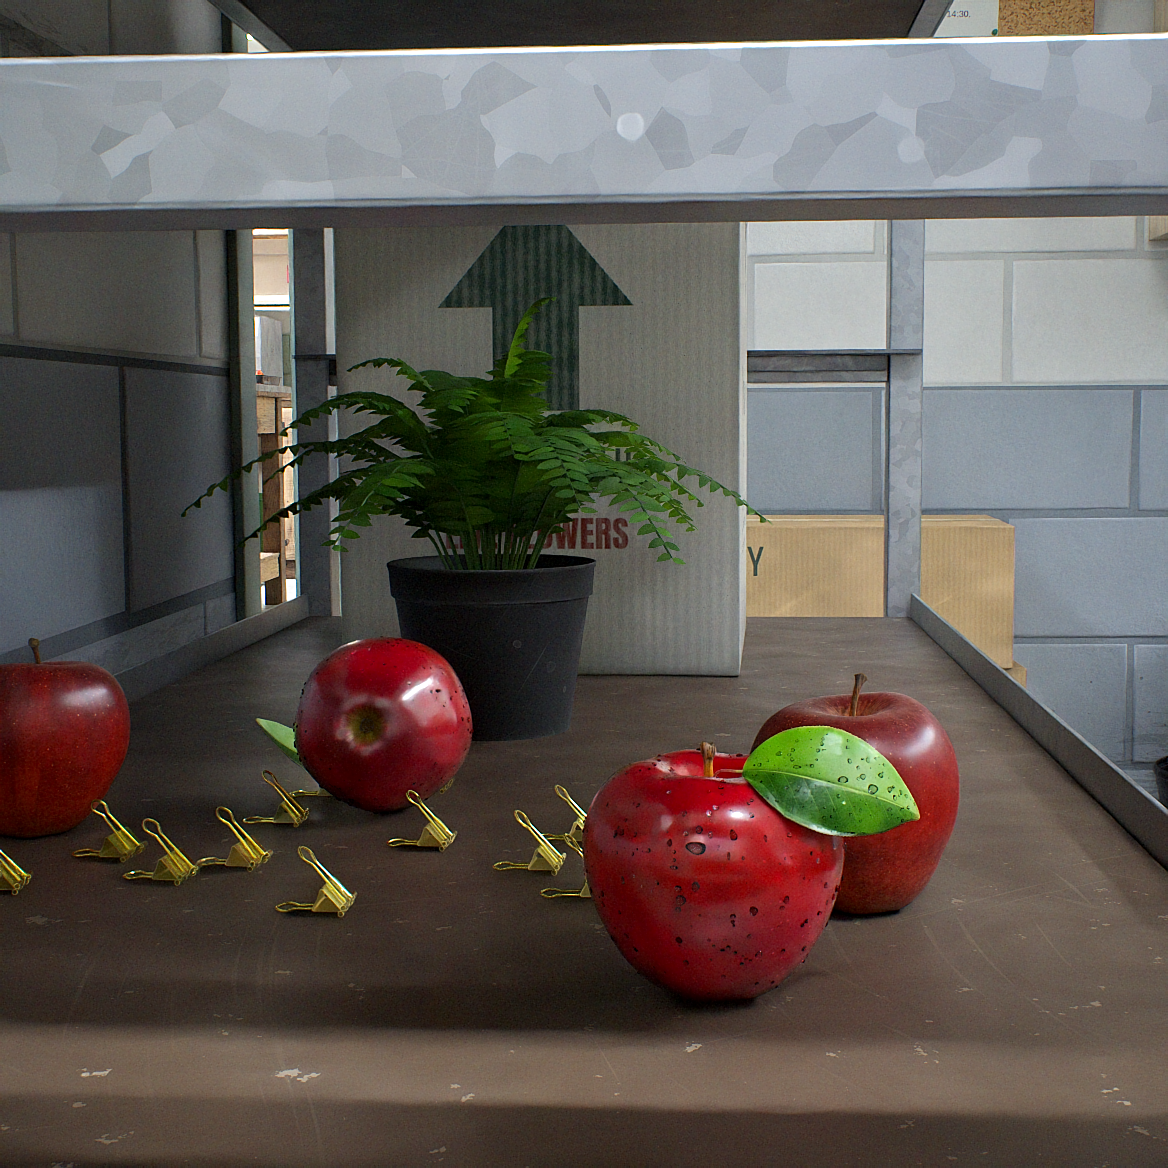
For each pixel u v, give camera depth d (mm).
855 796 512
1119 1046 494
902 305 1555
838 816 510
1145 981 551
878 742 605
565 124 268
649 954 520
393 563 1019
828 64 265
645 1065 482
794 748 517
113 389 1304
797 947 519
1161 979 553
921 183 265
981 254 2730
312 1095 462
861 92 265
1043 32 2678
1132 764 2789
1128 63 262
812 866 511
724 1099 458
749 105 266
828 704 645
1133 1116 445
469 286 1205
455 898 652
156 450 1404
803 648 1360
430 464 900
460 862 706
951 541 2446
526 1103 456
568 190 269
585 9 1348
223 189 273
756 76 266
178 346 1458
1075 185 264
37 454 1157
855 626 1502
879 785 516
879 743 605
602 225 1191
